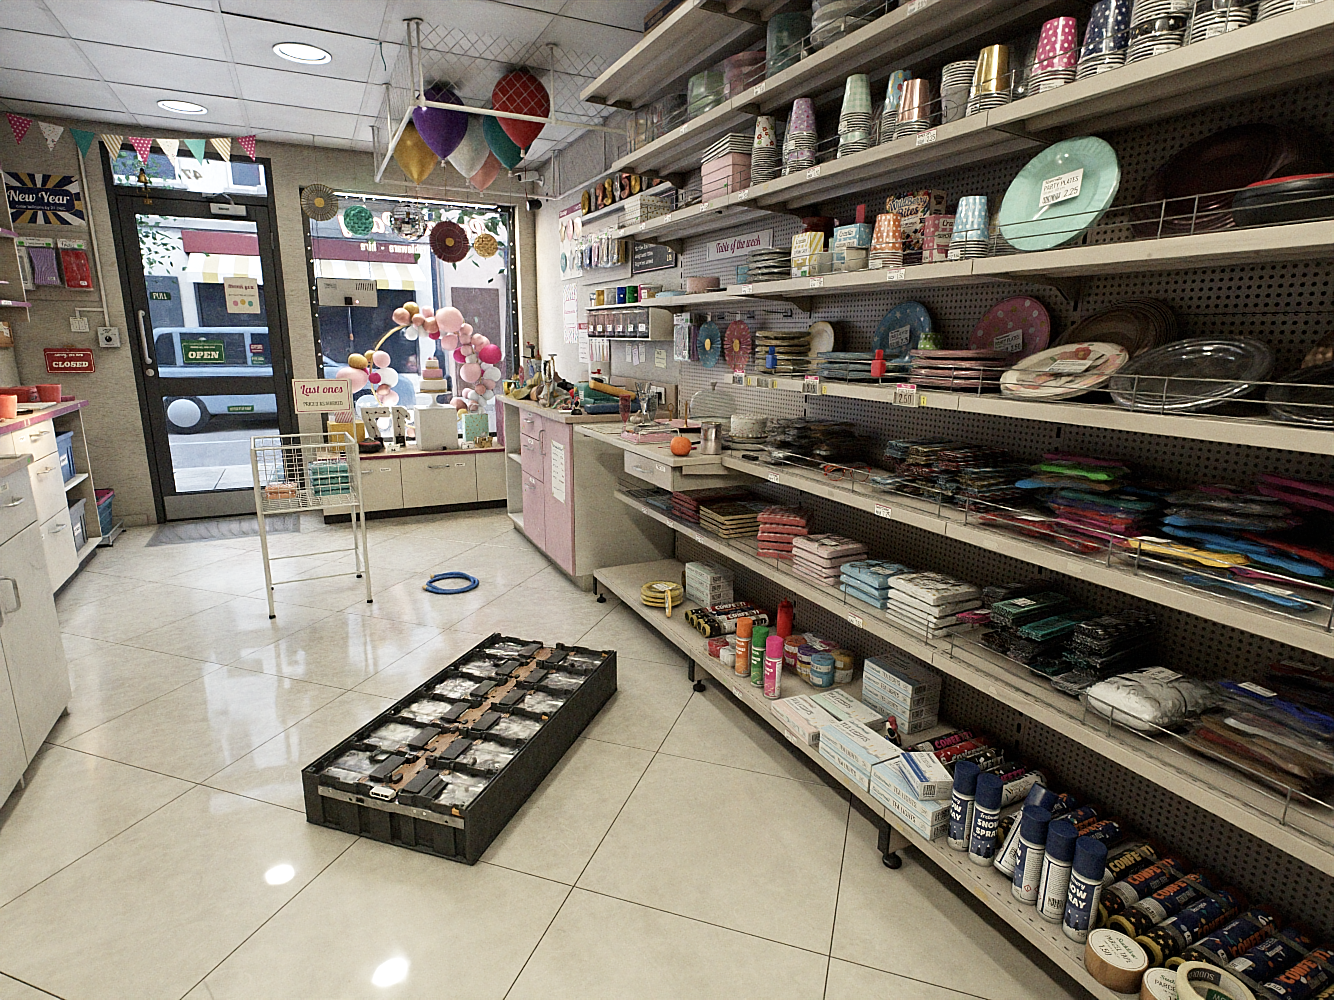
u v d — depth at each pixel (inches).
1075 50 52.99
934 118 73.43
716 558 130.53
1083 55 51.05
